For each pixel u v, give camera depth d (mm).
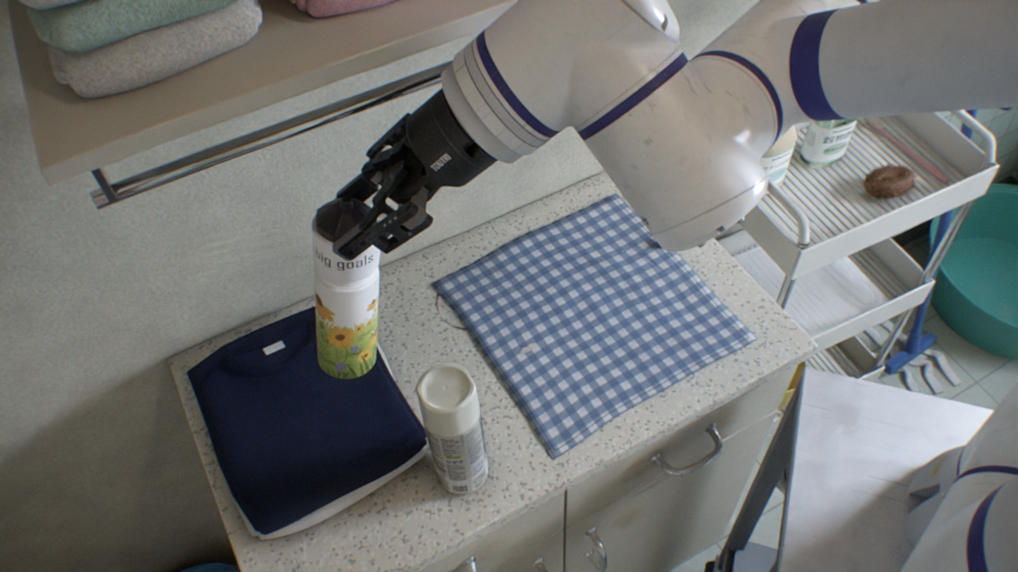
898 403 1060
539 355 1133
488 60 615
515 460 1037
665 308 1173
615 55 586
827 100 626
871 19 586
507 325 1165
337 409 1042
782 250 1307
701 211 611
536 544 1163
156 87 630
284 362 1087
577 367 1117
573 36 585
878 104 601
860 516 969
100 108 617
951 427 1035
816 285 1698
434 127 654
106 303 1036
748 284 1197
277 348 1105
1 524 1222
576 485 1076
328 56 646
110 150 596
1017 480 624
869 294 1665
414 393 1103
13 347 1008
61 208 910
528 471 1027
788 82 640
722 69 636
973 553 622
